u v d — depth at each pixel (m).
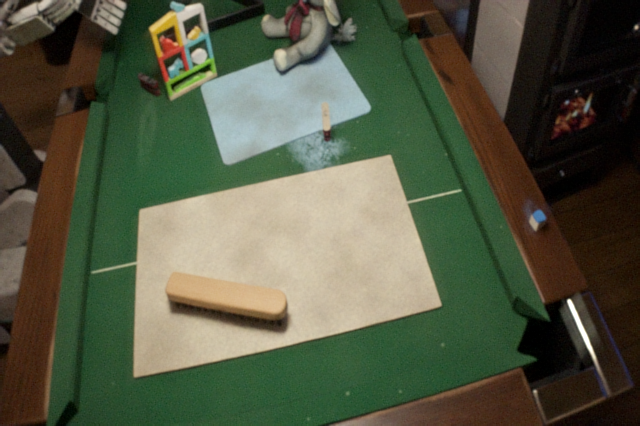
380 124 1.163
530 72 1.484
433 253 0.949
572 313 0.814
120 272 0.954
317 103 1.210
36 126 2.459
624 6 1.541
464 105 1.130
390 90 1.233
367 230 0.982
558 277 0.855
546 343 0.905
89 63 1.315
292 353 0.844
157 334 0.867
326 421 0.733
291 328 0.866
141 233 1.002
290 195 1.043
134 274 0.950
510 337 0.838
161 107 1.241
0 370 1.651
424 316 0.873
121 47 1.420
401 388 0.758
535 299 0.833
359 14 1.442
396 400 0.747
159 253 0.971
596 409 0.736
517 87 1.561
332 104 1.205
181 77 1.235
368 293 0.900
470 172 1.011
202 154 1.134
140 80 1.315
